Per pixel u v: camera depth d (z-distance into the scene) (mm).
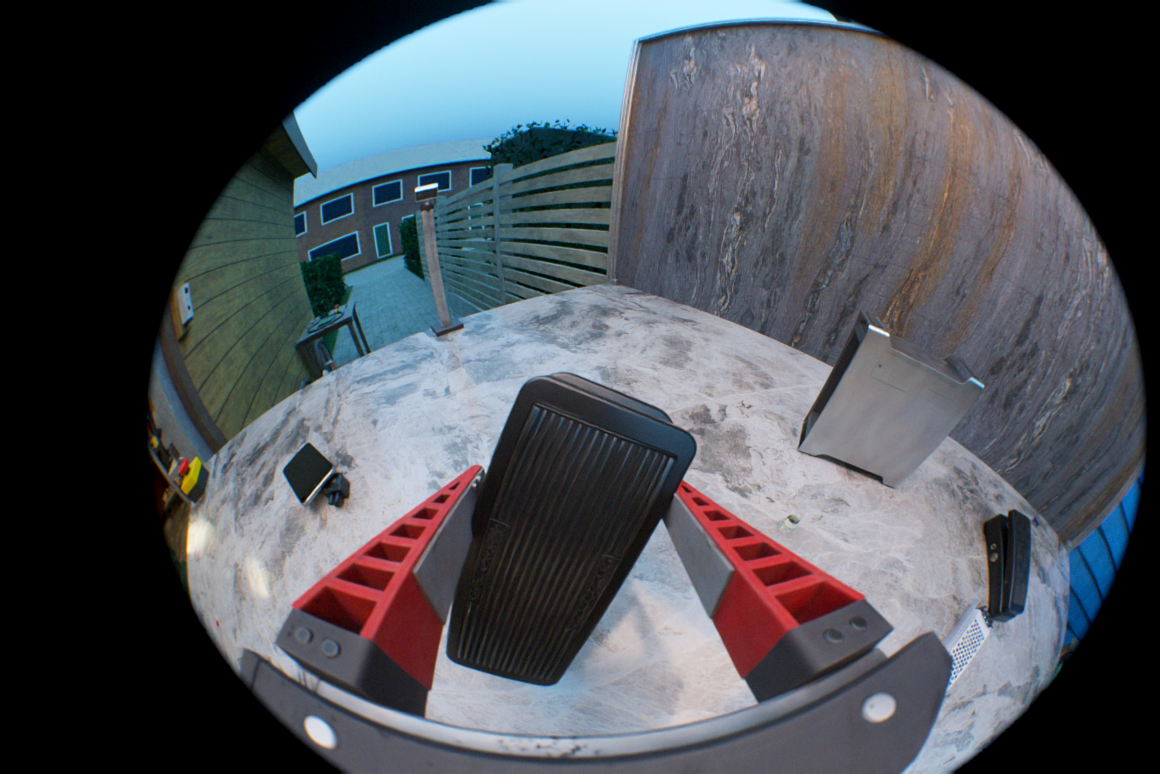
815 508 267
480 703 107
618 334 522
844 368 297
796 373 475
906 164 194
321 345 1094
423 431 301
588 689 134
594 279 1089
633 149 491
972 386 174
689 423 351
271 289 671
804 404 405
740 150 365
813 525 251
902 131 146
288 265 888
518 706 113
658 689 138
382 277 5247
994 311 231
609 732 106
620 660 154
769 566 65
